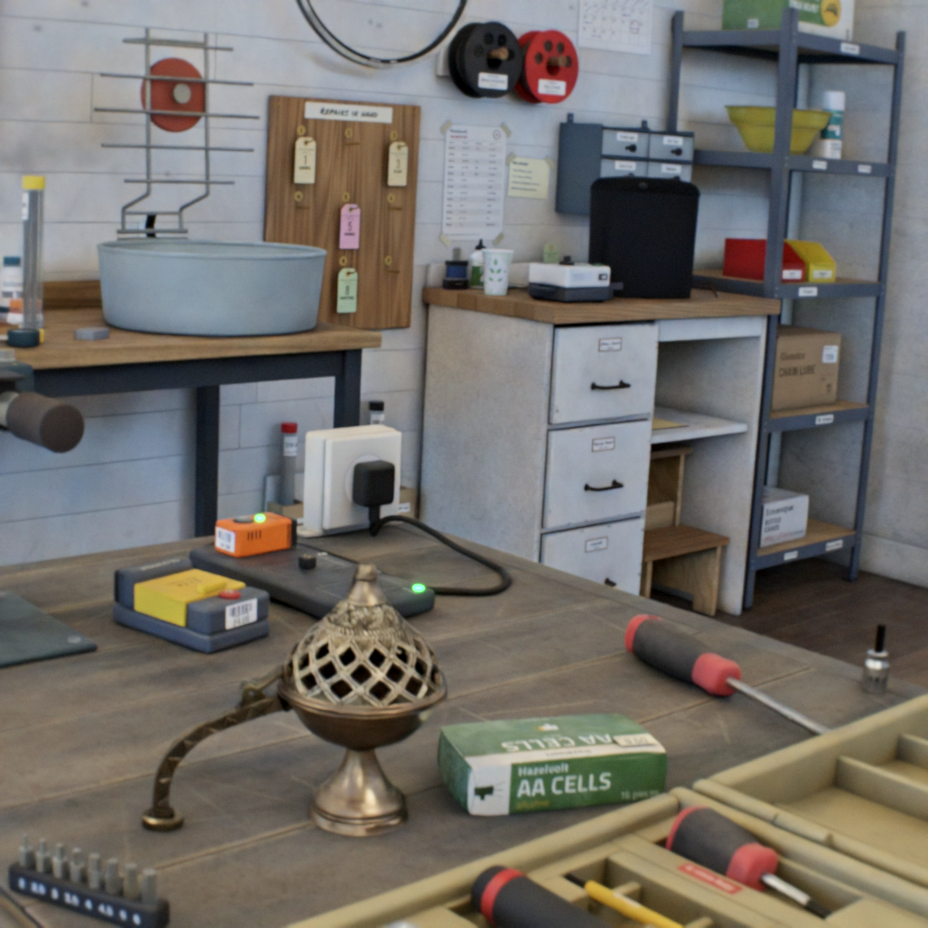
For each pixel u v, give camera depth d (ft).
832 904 2.192
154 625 3.463
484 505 12.238
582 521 12.077
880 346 14.737
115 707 3.018
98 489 10.816
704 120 14.552
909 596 14.704
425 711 2.481
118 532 10.993
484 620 3.746
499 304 11.832
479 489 12.266
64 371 8.407
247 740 2.890
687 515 14.173
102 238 10.478
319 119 11.461
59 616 3.581
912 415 15.022
